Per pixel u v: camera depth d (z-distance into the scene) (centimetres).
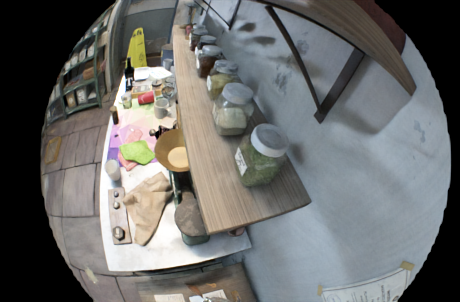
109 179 65.2
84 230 101.0
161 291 61.6
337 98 28.0
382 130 21.4
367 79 21.7
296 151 41.6
